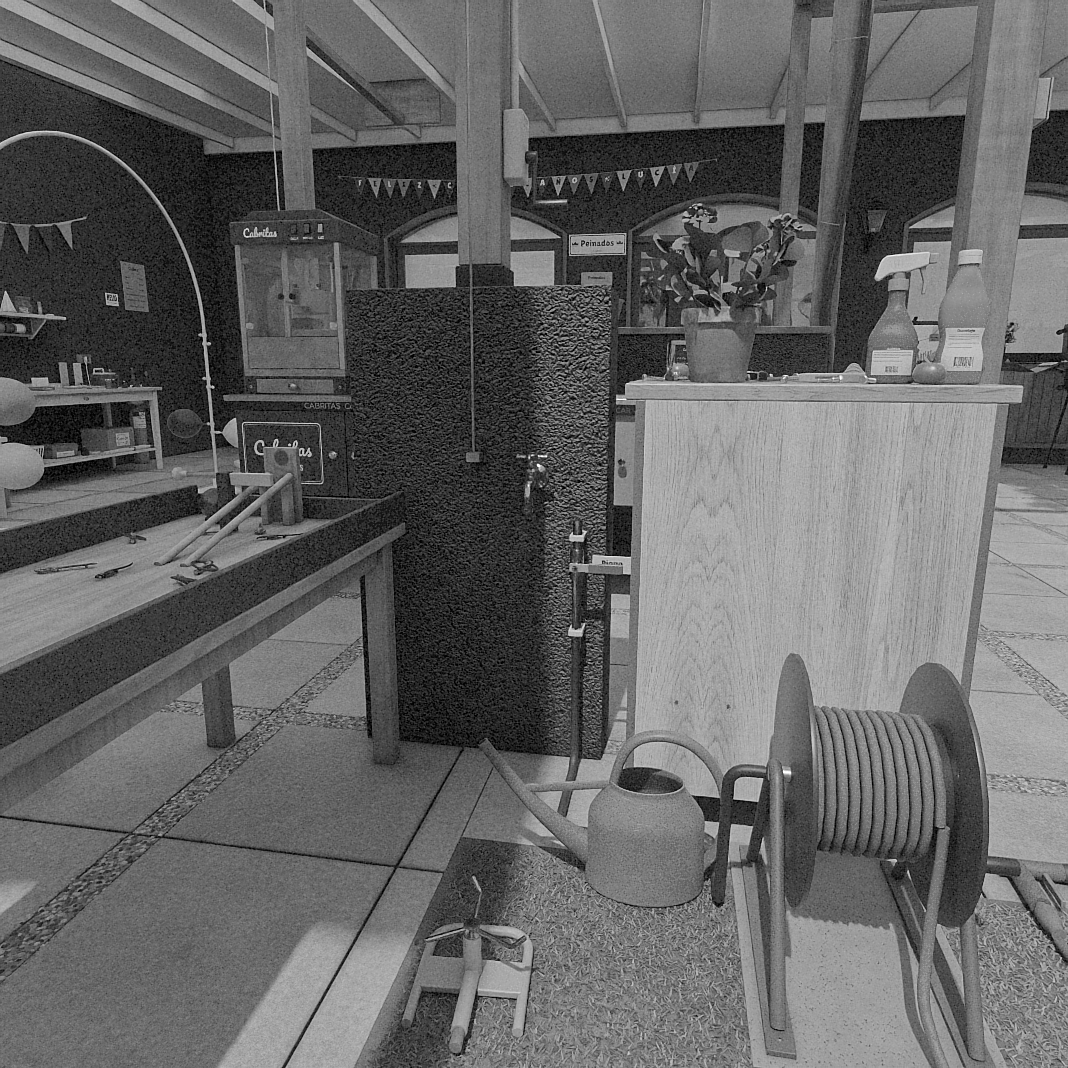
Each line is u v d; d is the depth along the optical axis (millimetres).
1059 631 2697
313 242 2881
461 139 1611
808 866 1002
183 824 1543
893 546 1326
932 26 5304
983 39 1520
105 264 6963
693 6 4943
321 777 1721
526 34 5396
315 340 2969
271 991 1130
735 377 1407
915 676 1232
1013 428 7448
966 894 995
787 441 1321
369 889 1352
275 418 2969
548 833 1518
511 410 1662
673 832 1281
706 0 4592
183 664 945
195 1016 1086
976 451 1269
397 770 1752
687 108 7264
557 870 1406
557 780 1713
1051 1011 1099
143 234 7439
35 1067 1007
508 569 1741
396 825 1542
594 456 1650
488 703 1822
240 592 1065
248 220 2926
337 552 1372
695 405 1337
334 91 6664
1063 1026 1075
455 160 7897
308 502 1738
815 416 1304
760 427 1325
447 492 1729
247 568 1080
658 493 1382
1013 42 1480
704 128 7386
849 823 1066
